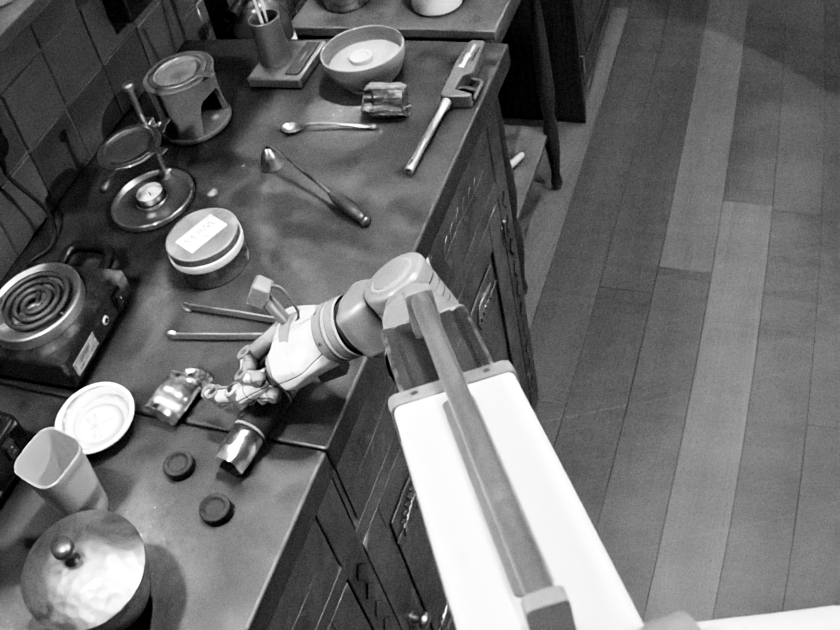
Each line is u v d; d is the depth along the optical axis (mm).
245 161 1359
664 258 2334
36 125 1307
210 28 1715
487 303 1608
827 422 1948
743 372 2073
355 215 1219
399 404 675
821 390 2003
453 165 1276
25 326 1112
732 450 1950
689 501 1892
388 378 1223
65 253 1229
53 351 1099
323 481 1008
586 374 2148
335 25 1876
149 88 1360
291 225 1250
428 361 733
